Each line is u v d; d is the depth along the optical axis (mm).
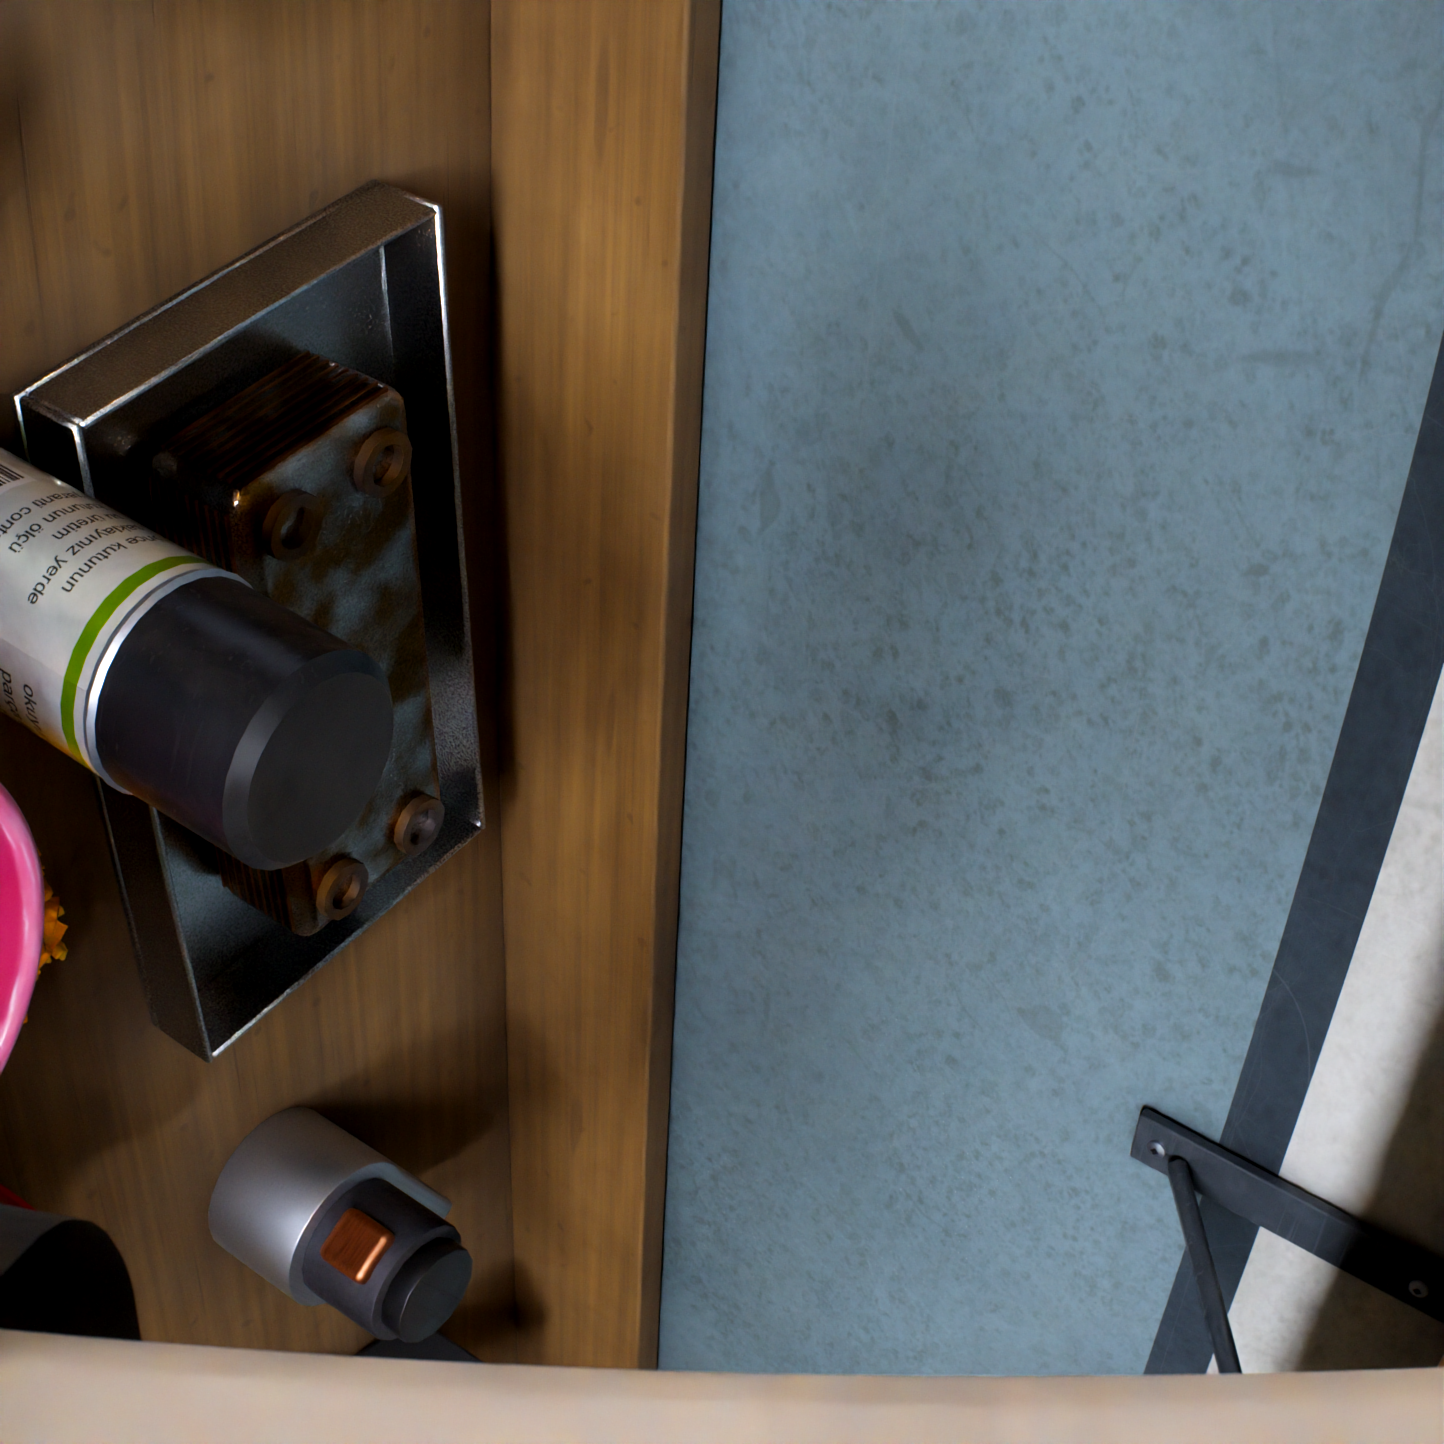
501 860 955
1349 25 559
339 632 711
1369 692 664
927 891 830
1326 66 569
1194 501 670
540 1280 1124
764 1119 967
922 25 642
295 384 690
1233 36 582
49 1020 748
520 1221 1104
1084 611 718
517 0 705
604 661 845
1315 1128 767
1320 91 574
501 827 941
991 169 654
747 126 701
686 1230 1052
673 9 669
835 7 657
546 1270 1114
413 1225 859
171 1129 835
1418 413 606
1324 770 689
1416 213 575
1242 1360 854
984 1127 879
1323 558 651
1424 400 603
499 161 747
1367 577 644
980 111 645
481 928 965
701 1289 1072
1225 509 664
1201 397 649
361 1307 851
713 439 781
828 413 743
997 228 663
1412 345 596
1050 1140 858
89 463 651
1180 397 654
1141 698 721
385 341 741
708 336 758
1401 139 567
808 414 748
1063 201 644
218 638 509
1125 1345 894
